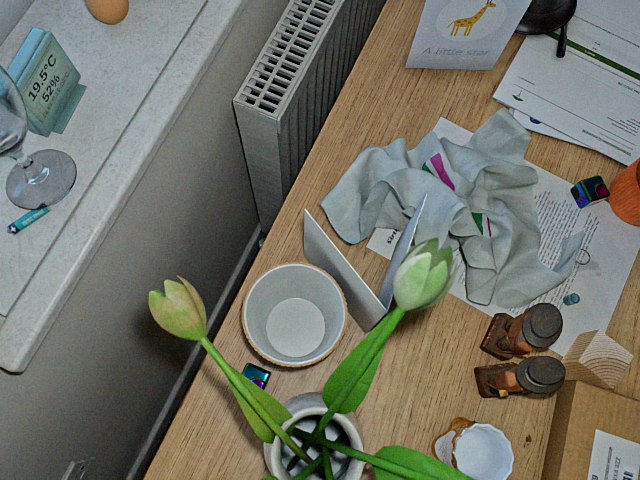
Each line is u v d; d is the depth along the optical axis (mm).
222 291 1302
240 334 622
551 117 711
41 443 686
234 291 1362
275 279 557
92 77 569
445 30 660
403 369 616
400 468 354
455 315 636
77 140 547
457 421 587
